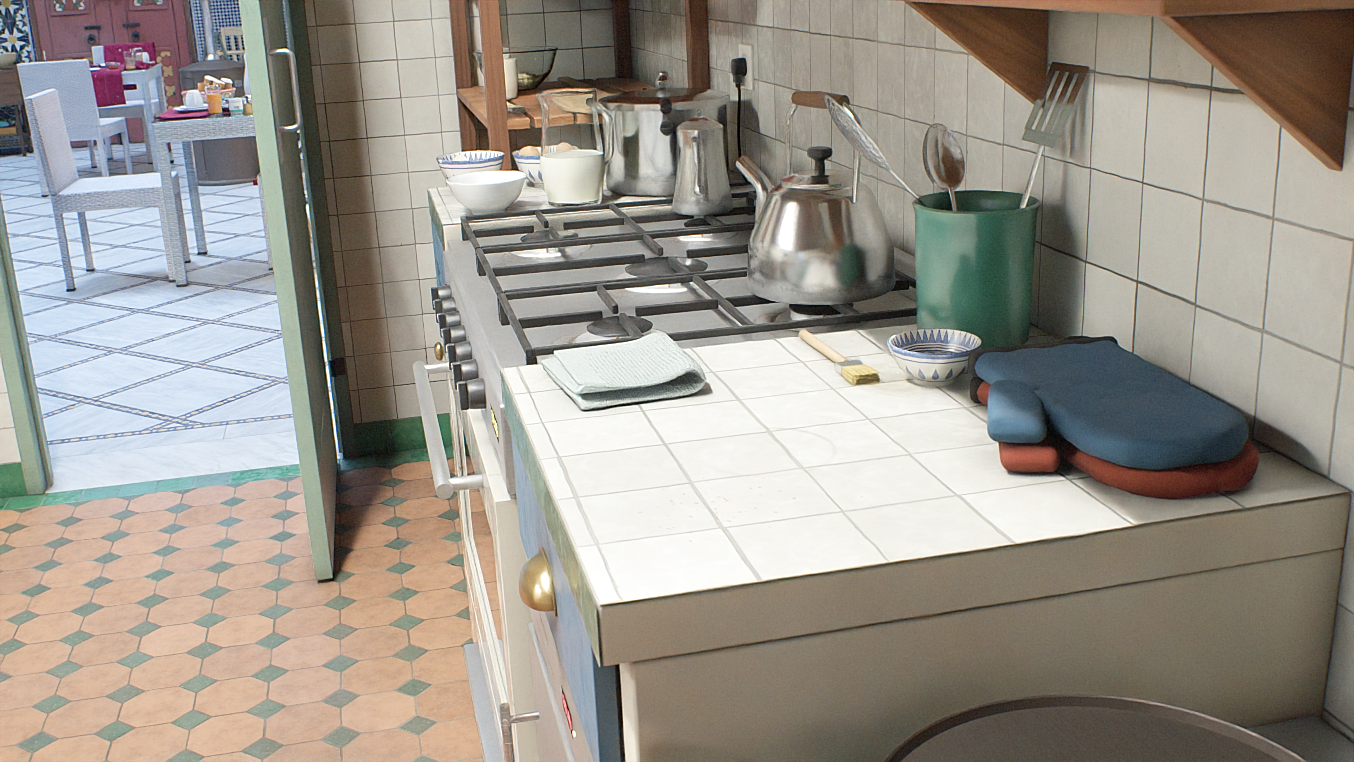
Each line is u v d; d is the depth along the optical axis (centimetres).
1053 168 148.0
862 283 163.7
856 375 138.1
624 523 107.4
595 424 130.4
